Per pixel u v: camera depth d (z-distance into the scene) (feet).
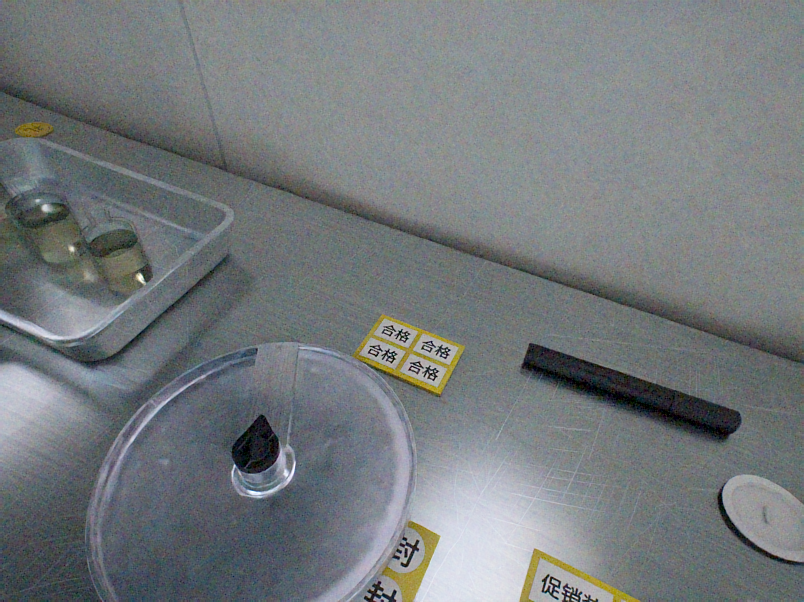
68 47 1.859
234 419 1.097
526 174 1.374
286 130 1.654
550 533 0.972
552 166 1.327
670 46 1.046
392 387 1.181
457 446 1.086
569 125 1.238
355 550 0.907
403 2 1.222
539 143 1.301
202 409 1.113
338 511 0.952
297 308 1.340
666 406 1.136
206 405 1.120
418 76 1.328
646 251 1.369
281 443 1.025
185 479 1.003
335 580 0.875
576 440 1.106
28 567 0.917
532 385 1.199
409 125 1.436
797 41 0.975
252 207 1.629
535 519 0.989
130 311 1.181
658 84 1.098
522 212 1.458
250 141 1.761
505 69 1.219
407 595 0.885
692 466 1.076
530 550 0.950
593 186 1.313
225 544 0.916
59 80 2.006
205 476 1.007
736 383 1.225
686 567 0.942
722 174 1.160
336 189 1.728
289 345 1.198
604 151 1.242
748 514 1.010
